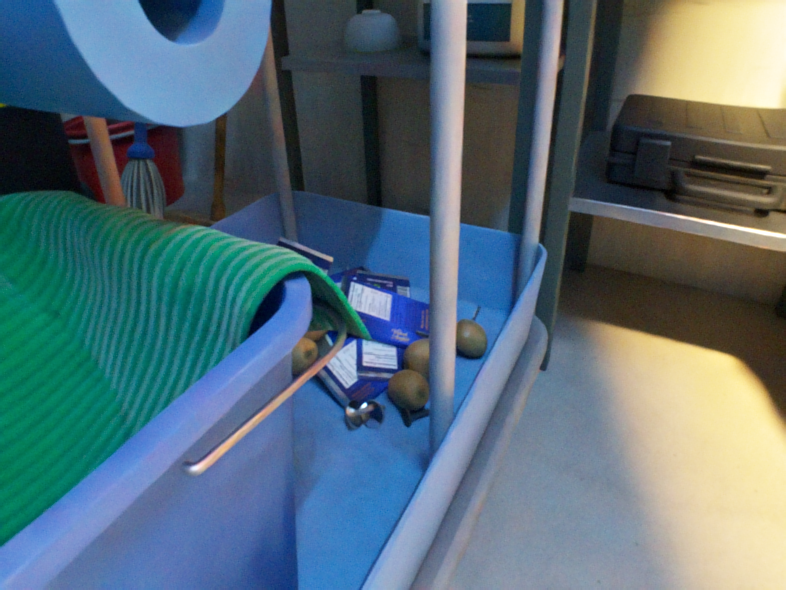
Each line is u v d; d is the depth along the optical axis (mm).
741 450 719
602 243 1154
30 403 428
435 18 312
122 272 384
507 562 601
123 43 257
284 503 348
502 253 727
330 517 486
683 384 841
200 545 270
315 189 1506
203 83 310
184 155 1729
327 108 1364
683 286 1094
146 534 229
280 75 938
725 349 911
